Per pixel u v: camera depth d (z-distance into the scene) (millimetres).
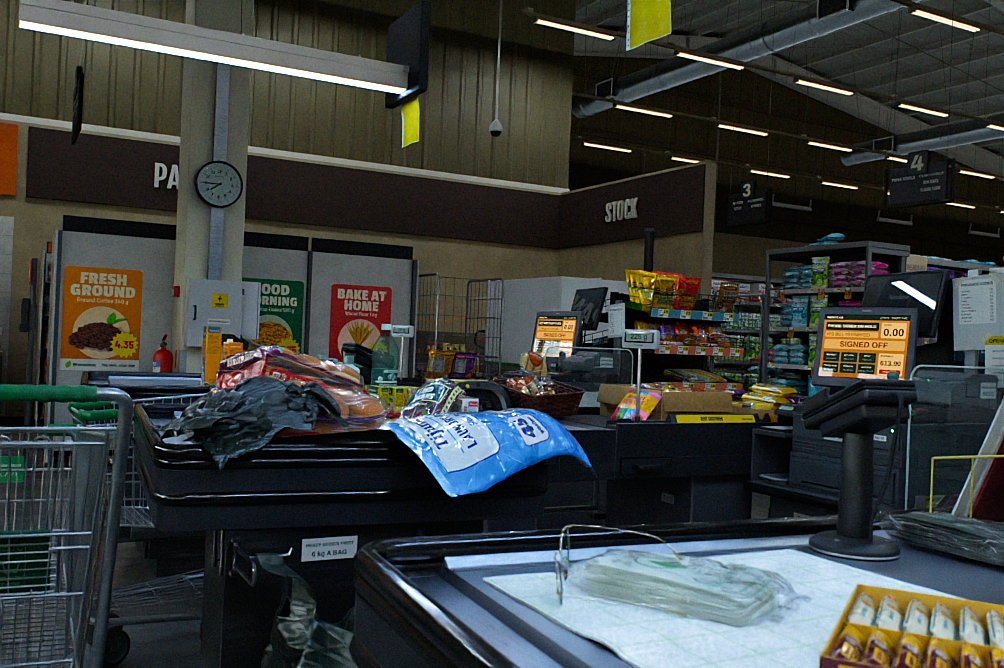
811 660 850
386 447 2116
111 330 7419
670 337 5028
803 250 7991
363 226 11463
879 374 3205
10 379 9683
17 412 9719
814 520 1406
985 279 3090
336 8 11323
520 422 2188
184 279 7164
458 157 12139
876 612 924
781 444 3290
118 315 7442
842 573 1192
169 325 7629
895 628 862
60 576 1792
